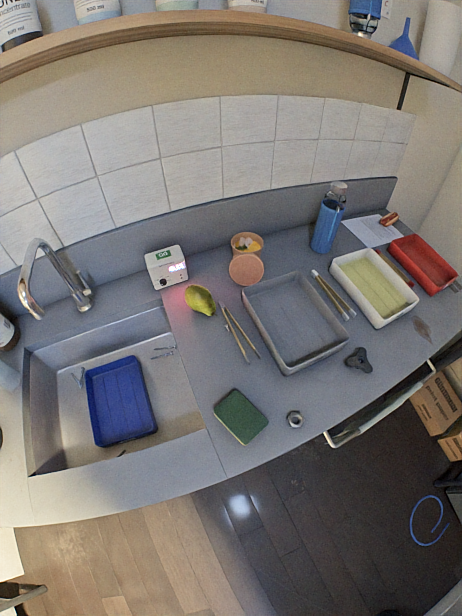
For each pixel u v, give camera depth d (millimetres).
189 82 392
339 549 827
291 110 507
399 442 1134
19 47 140
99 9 168
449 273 675
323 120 553
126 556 824
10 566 597
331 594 675
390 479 1016
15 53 143
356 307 626
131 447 582
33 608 507
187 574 788
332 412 467
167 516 975
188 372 532
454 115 632
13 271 521
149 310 679
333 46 352
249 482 1085
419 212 1124
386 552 768
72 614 549
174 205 616
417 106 574
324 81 462
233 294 659
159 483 392
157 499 373
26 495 343
